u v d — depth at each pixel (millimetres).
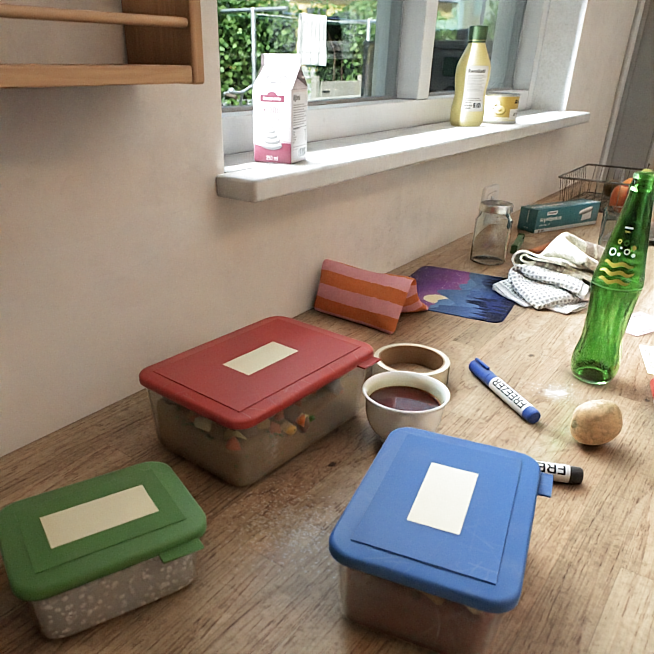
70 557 398
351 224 1000
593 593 458
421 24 1175
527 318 946
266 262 853
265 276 861
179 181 686
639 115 2869
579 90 1762
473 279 1108
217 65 679
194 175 701
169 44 547
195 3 521
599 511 542
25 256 567
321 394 635
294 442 600
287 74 763
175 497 455
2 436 604
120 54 582
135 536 416
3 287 559
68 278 610
